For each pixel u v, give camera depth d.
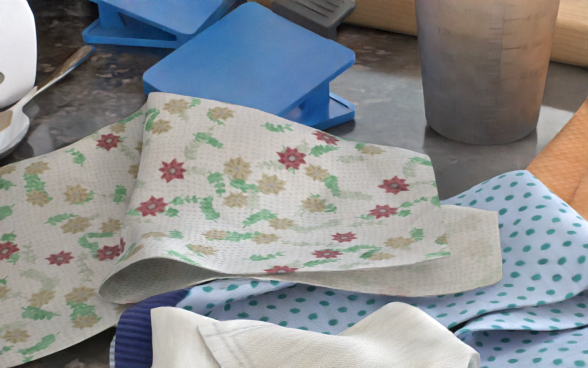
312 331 0.355
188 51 0.515
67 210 0.420
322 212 0.403
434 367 0.299
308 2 0.503
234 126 0.428
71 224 0.413
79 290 0.377
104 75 0.536
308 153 0.425
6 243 0.404
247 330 0.325
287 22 0.506
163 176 0.410
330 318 0.360
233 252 0.374
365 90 0.513
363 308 0.364
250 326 0.328
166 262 0.386
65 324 0.361
